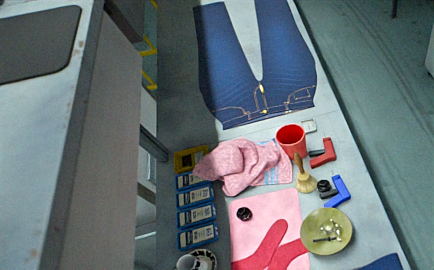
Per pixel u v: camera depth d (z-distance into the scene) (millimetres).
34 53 419
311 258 734
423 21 2611
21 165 324
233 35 1210
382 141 1955
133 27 611
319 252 691
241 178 826
